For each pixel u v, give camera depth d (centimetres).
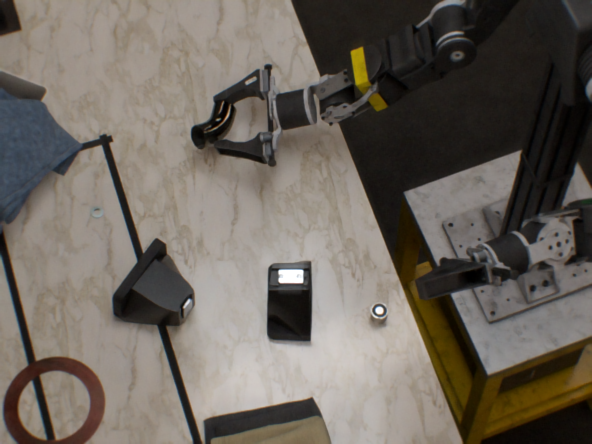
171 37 246.8
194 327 223.8
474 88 329.6
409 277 290.6
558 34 195.0
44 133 229.2
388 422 217.4
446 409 218.3
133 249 229.5
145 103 241.1
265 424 215.2
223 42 246.4
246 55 245.3
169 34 247.0
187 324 224.1
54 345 222.4
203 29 247.5
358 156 321.9
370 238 230.6
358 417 217.7
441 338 287.1
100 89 242.3
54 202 233.1
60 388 219.4
